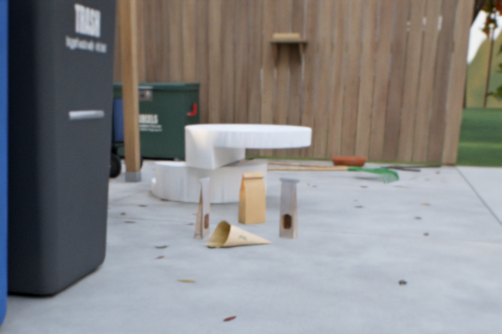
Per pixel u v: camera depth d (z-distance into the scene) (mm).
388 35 6122
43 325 1859
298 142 3720
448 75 6082
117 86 6333
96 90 2157
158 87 6227
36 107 1865
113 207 3794
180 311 1995
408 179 5286
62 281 2111
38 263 2032
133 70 4648
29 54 1817
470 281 2368
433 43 6040
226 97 6689
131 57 4615
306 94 6470
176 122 6291
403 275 2435
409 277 2409
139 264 2537
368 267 2542
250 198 3321
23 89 1855
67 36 1905
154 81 6842
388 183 5023
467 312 2025
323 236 3092
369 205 3993
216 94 6707
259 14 6376
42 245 2010
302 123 6559
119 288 2222
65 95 1946
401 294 2200
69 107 1983
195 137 3747
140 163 5405
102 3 2106
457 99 6119
